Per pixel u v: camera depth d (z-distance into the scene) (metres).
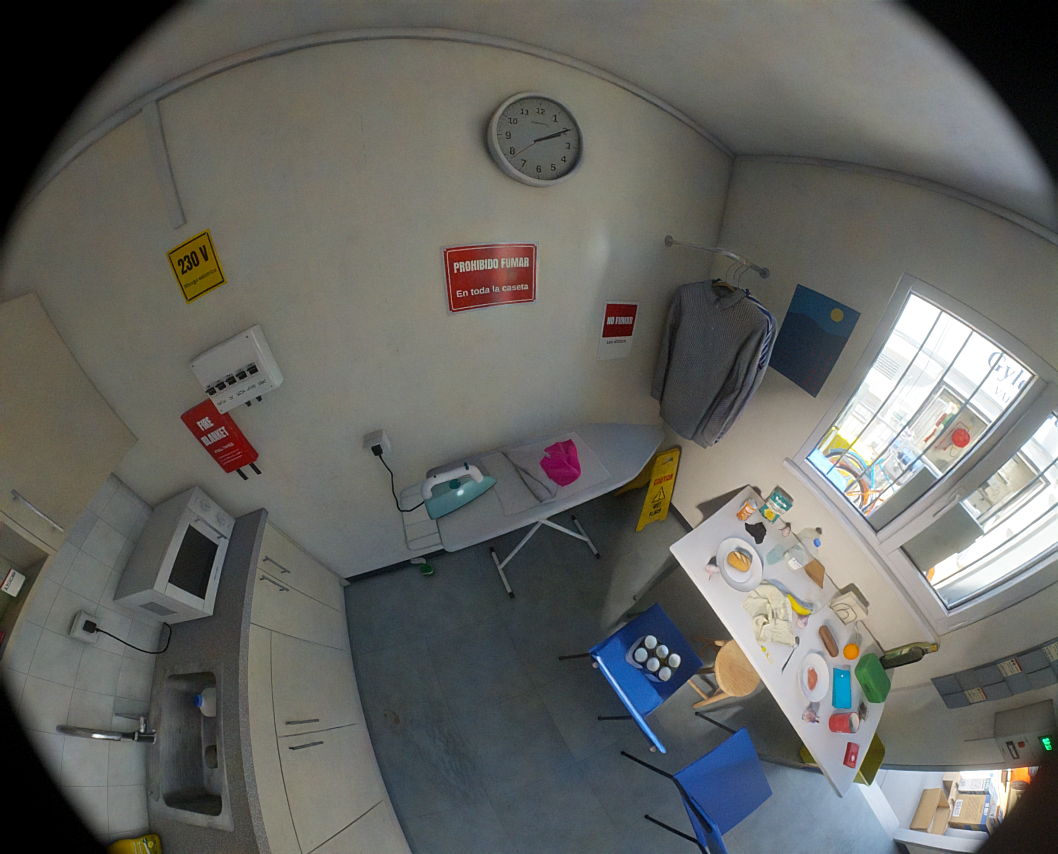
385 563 1.431
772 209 0.545
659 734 0.845
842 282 0.457
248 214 0.228
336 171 0.284
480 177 0.453
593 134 0.423
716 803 0.347
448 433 1.040
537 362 1.002
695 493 1.636
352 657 1.054
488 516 0.873
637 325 1.070
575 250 0.726
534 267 0.721
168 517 0.366
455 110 0.284
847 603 0.568
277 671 0.484
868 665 0.368
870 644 0.457
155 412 0.292
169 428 0.350
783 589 0.757
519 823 0.519
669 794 0.580
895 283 0.279
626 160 0.510
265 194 0.223
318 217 0.342
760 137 0.326
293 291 0.429
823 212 0.379
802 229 0.490
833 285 0.495
